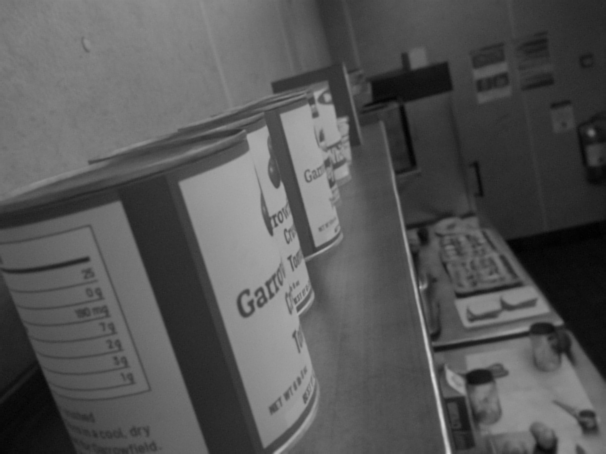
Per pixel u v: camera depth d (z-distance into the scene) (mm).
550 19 4436
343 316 482
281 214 494
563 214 4843
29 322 304
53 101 593
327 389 381
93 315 282
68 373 299
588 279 4201
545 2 4407
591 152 4516
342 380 387
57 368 303
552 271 4481
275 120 610
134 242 275
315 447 327
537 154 4730
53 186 349
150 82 859
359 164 1156
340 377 391
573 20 4419
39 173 543
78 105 641
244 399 309
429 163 3346
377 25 4594
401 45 4615
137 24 860
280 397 326
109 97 718
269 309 324
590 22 4409
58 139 587
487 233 2911
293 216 633
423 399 343
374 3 4552
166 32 978
